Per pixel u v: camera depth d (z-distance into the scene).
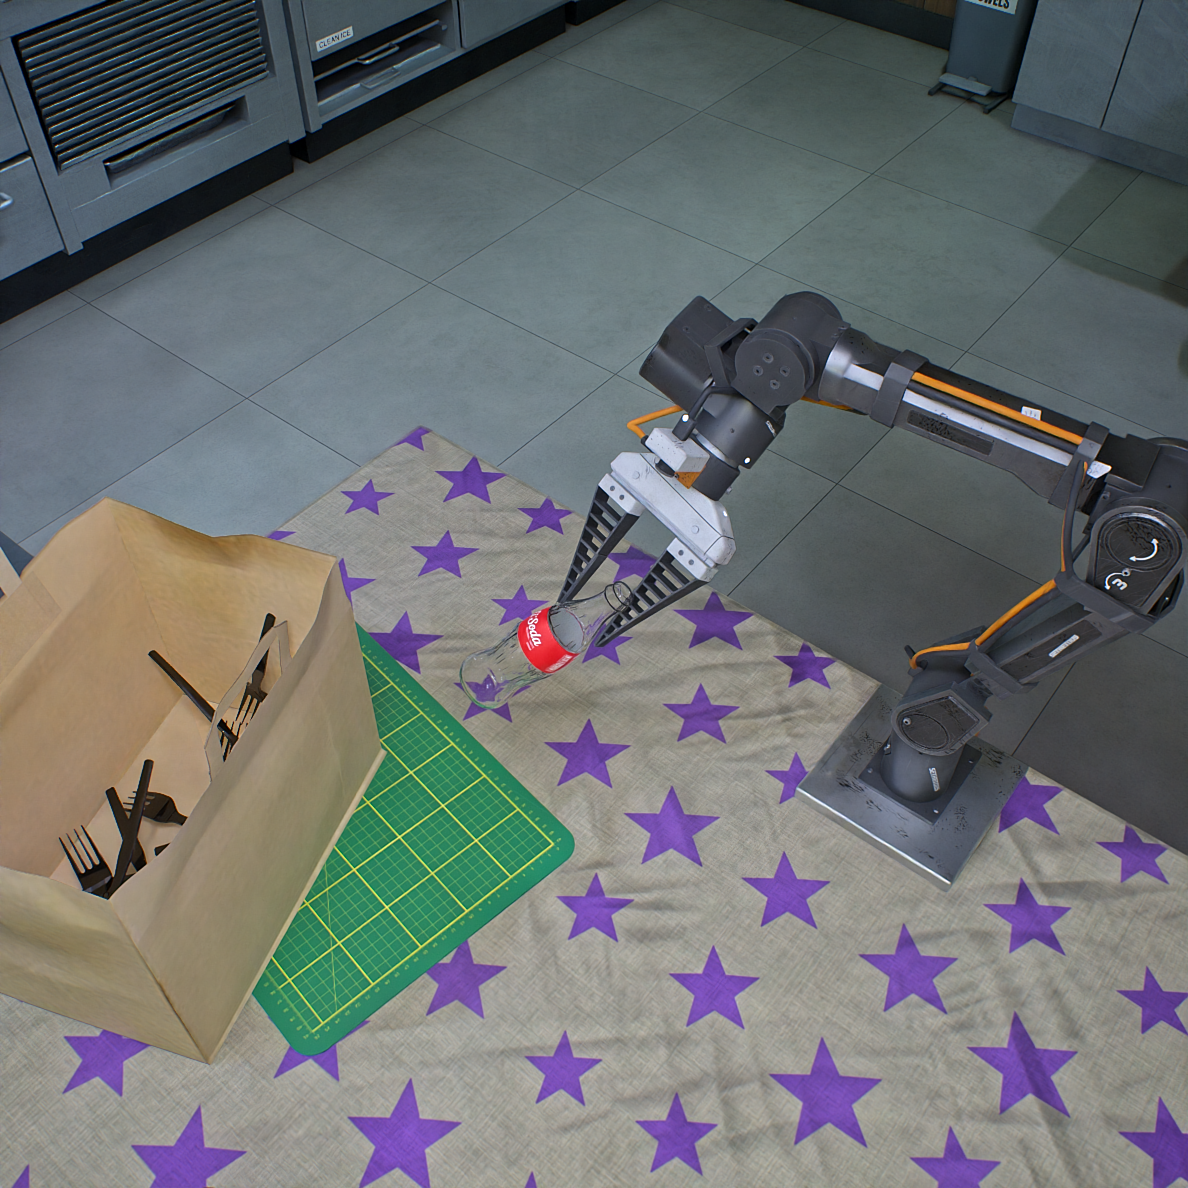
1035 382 2.792
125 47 2.781
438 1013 0.990
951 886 1.072
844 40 4.033
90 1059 0.963
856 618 2.298
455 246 3.163
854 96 3.758
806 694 1.215
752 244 3.179
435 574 1.323
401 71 3.542
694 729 1.185
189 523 2.460
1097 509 0.801
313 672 0.967
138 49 2.803
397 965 1.016
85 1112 0.935
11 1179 0.901
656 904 1.058
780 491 2.536
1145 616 0.820
